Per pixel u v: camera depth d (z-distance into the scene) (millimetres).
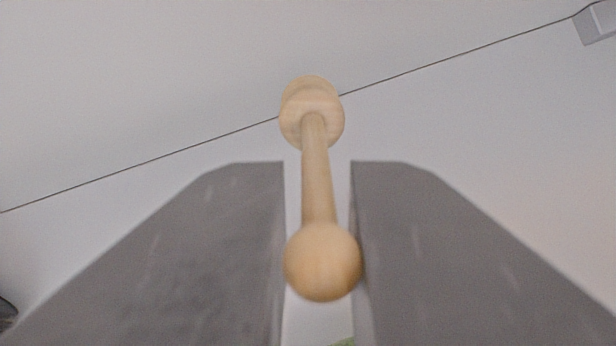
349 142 397
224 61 239
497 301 58
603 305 57
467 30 341
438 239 69
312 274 68
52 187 364
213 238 71
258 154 394
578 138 403
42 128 240
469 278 62
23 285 379
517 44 409
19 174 302
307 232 71
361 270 71
